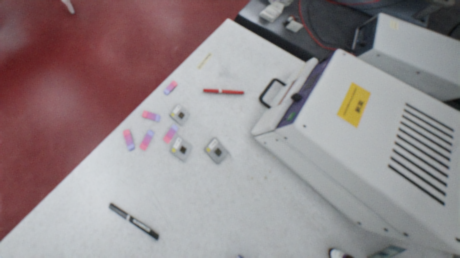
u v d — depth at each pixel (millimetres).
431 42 575
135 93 1405
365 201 363
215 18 1843
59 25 1822
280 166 501
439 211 310
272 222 437
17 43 1701
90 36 1735
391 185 331
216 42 745
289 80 596
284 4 805
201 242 420
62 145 1208
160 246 417
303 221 437
